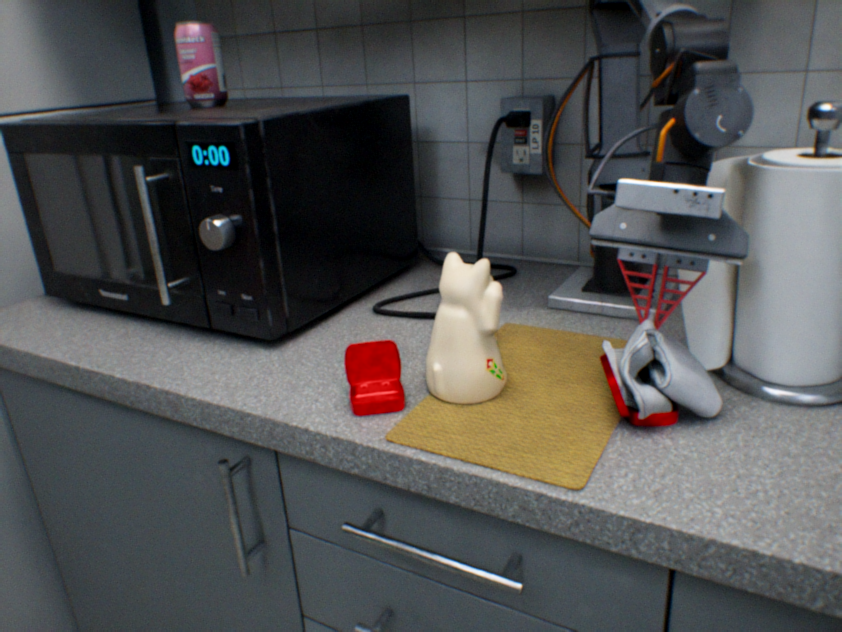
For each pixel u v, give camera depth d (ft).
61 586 4.010
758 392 2.222
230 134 2.500
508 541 2.117
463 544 2.220
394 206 3.481
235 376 2.598
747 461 1.900
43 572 4.285
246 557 2.680
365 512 2.405
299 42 4.049
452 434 2.106
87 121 2.947
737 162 2.268
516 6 3.352
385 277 3.501
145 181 2.638
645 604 1.942
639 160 2.925
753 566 1.588
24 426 3.503
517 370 2.500
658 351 2.083
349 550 2.532
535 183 3.629
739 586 1.625
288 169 2.717
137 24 4.355
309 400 2.383
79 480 3.409
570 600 2.077
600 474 1.881
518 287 3.389
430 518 2.253
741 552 1.590
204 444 2.750
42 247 3.382
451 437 2.090
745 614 1.792
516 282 3.463
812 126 2.057
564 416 2.172
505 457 1.972
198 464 2.823
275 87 4.253
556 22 3.285
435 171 3.903
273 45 4.149
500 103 3.369
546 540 2.040
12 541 4.074
